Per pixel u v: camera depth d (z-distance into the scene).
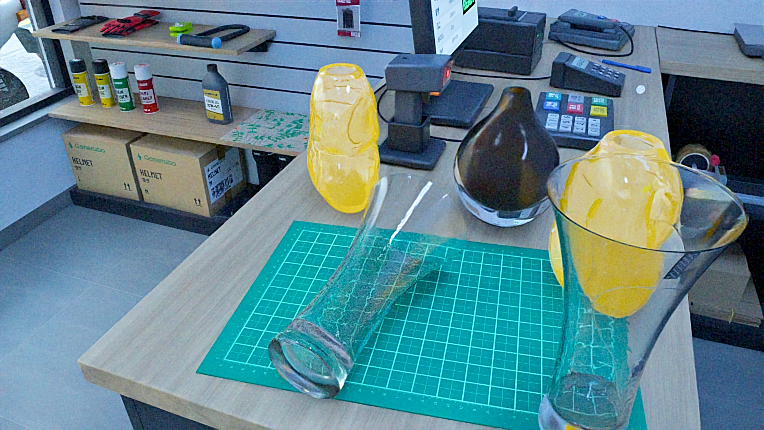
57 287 2.181
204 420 0.585
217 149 2.394
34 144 2.463
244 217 0.864
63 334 1.963
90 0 2.486
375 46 2.127
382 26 2.079
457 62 1.434
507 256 0.767
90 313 2.054
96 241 2.442
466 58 1.419
